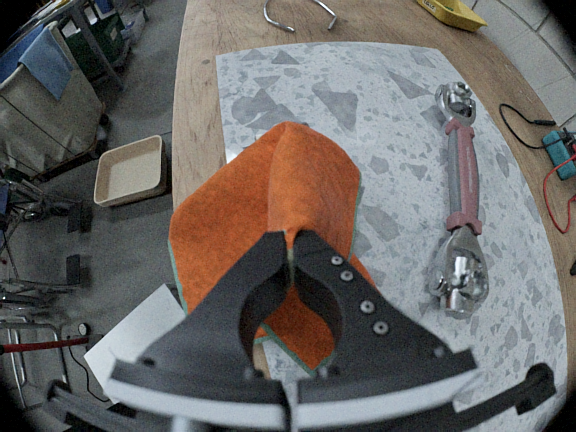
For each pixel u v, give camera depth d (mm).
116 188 1104
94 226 1081
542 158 228
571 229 192
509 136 233
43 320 872
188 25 283
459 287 135
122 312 948
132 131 1290
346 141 208
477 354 148
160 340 57
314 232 99
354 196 173
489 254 177
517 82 292
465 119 197
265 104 220
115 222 1094
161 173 1047
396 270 172
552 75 247
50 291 785
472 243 154
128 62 1558
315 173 134
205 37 268
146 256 1046
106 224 1088
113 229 1081
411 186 196
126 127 1302
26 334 818
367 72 244
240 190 155
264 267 83
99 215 1103
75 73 837
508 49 329
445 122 225
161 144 1088
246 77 233
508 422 118
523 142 229
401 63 257
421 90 241
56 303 919
